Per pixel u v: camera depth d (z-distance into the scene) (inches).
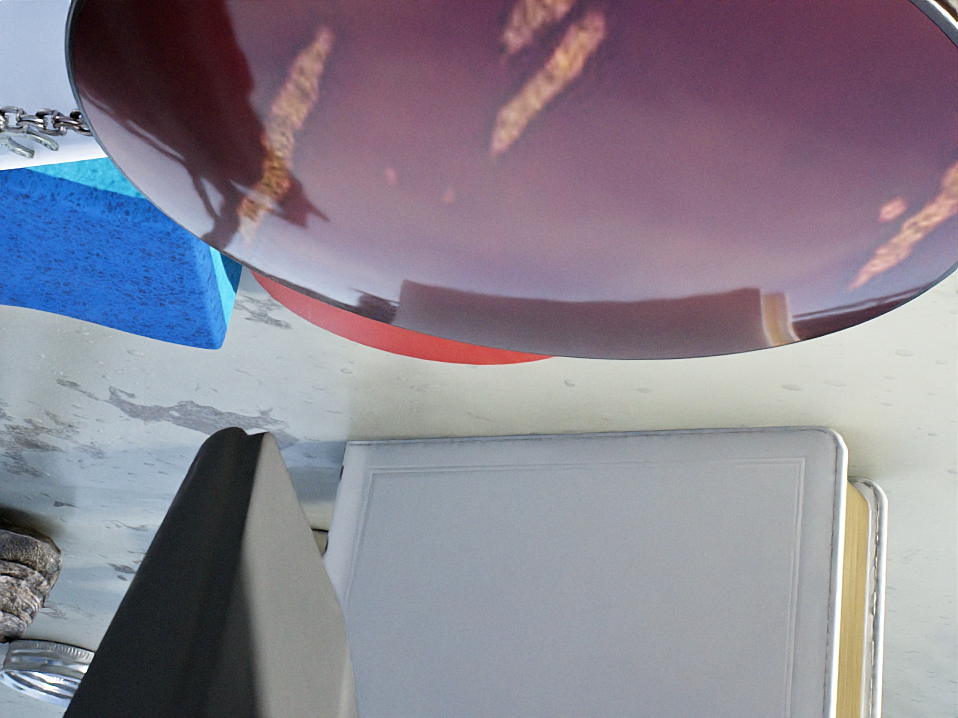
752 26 4.91
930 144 5.25
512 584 18.94
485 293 6.62
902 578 21.13
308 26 5.36
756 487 17.94
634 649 17.74
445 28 5.19
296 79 5.61
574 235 6.05
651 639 17.69
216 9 5.44
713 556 17.80
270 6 5.33
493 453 20.01
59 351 20.85
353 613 19.90
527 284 6.46
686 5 4.89
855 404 17.32
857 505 18.35
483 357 16.52
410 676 19.04
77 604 31.25
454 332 7.16
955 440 17.52
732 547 17.74
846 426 17.80
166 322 16.69
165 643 2.41
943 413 17.06
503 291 6.57
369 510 20.56
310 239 6.58
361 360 19.09
